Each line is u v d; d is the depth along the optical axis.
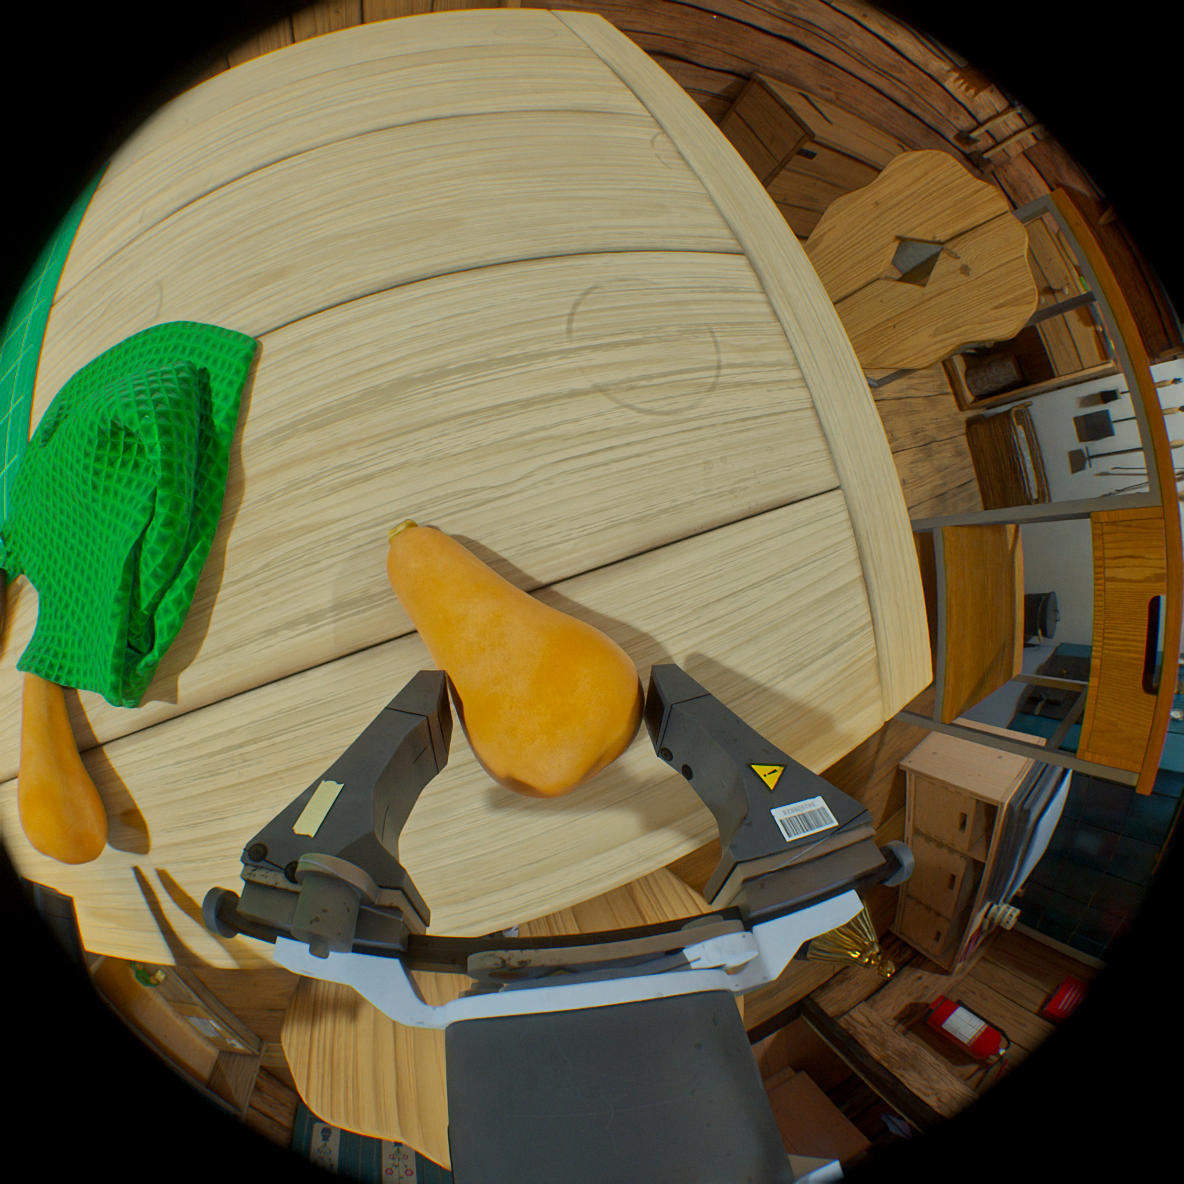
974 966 0.868
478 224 0.176
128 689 0.118
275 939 0.055
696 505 0.206
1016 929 0.867
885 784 1.271
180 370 0.120
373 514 0.168
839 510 0.231
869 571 0.239
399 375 0.169
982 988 0.728
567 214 0.188
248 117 0.117
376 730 0.108
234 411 0.142
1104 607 0.350
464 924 0.175
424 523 0.174
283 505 0.157
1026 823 0.727
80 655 0.114
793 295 0.227
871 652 0.240
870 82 0.493
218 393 0.138
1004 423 1.198
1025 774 0.844
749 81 0.602
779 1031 1.236
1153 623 0.384
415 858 0.170
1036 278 0.740
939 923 1.056
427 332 0.172
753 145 0.776
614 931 0.070
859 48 0.356
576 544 0.190
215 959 0.128
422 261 0.169
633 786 0.198
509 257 0.181
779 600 0.219
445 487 0.176
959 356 1.349
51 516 0.097
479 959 0.050
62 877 0.085
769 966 0.060
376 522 0.168
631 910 0.208
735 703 0.212
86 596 0.113
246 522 0.152
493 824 0.180
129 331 0.120
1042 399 1.146
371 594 0.168
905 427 1.288
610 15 0.370
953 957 0.974
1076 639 1.251
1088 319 0.608
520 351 0.183
